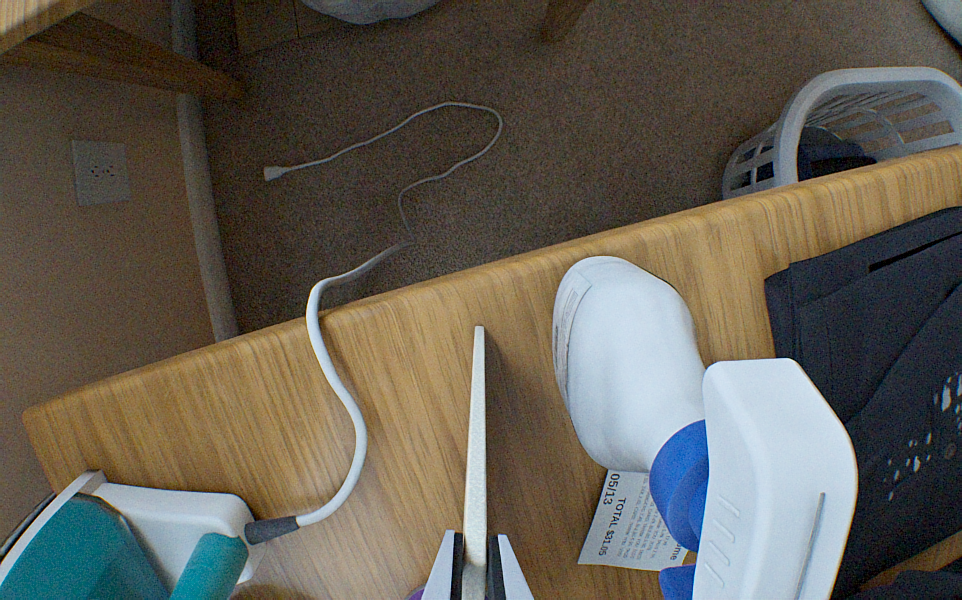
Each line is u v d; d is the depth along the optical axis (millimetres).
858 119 837
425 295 310
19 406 460
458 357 316
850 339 286
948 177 296
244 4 933
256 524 317
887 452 298
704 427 147
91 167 633
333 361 316
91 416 323
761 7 950
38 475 468
